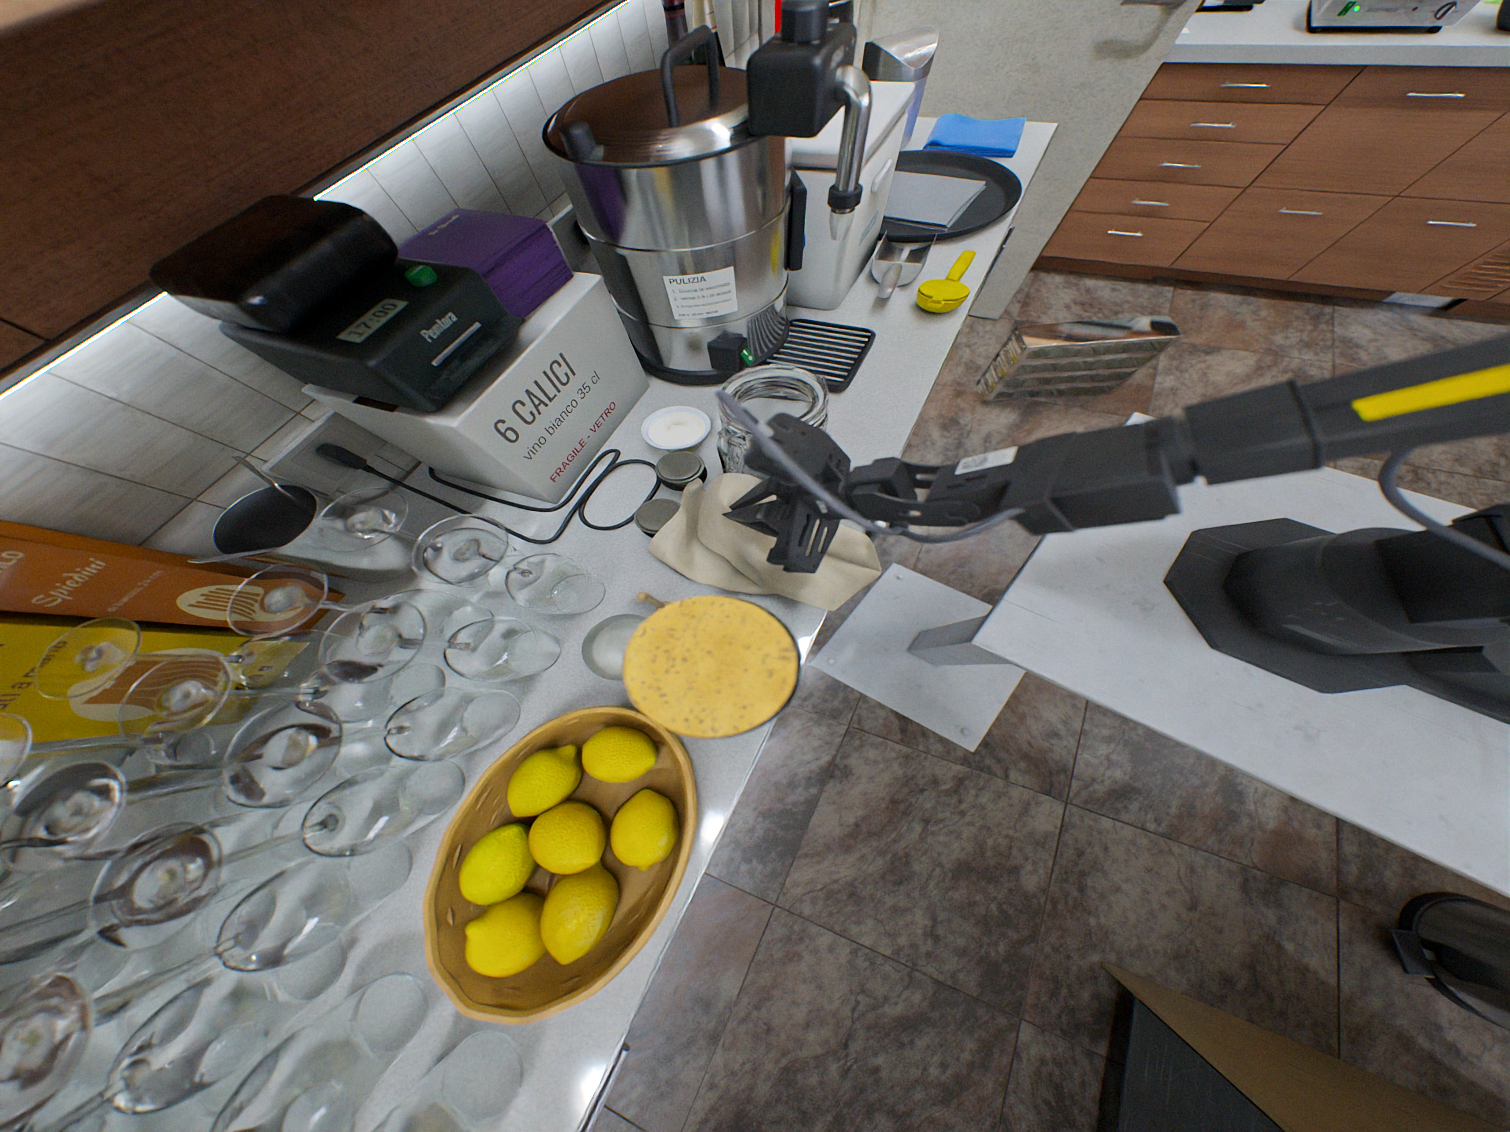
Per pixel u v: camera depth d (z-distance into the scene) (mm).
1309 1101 732
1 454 318
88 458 354
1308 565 347
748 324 538
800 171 506
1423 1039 924
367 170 431
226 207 353
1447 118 1303
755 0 794
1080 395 1744
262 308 298
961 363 1885
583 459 568
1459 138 1331
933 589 1438
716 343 548
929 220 741
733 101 364
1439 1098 887
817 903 1111
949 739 1240
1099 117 1269
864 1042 993
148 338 355
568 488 566
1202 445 193
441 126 463
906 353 627
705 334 535
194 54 310
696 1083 987
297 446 468
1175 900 1055
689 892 370
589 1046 333
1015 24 1162
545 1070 329
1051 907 1069
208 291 291
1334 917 1018
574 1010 342
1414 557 319
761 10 820
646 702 238
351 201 426
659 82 389
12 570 303
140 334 351
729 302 496
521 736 438
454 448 447
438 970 322
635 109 370
